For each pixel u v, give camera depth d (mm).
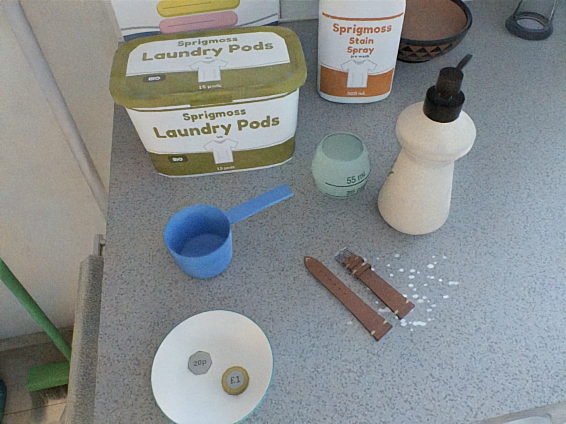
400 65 653
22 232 987
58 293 1192
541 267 450
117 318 419
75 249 1068
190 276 446
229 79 446
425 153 379
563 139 559
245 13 564
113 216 491
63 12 654
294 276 445
